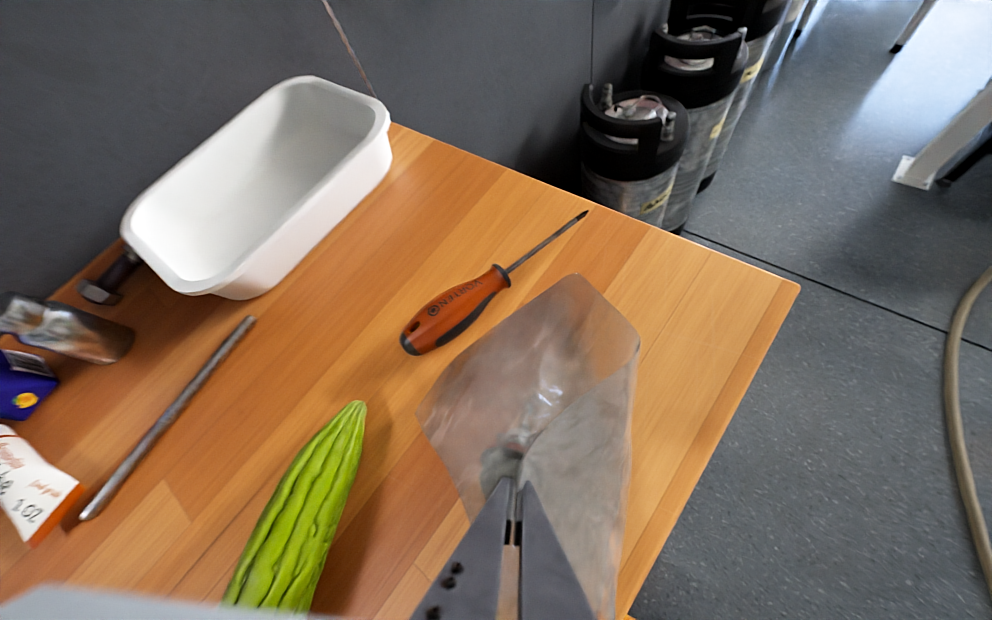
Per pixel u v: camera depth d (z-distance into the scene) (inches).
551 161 35.08
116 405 10.00
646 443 7.12
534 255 9.51
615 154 27.73
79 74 10.85
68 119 11.09
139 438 9.40
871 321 40.41
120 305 11.70
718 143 44.41
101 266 12.76
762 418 38.38
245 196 12.65
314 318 9.99
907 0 60.35
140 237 10.43
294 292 10.53
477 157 11.51
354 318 9.74
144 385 10.11
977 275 40.37
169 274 9.50
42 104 10.59
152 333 10.91
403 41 18.05
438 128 22.39
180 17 11.87
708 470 37.30
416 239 10.52
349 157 10.17
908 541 32.17
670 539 35.44
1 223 11.05
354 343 9.40
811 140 52.12
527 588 3.11
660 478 6.82
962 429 34.82
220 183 12.41
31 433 10.14
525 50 25.03
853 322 40.71
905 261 42.48
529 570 3.36
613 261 8.99
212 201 12.45
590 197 33.92
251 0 13.01
